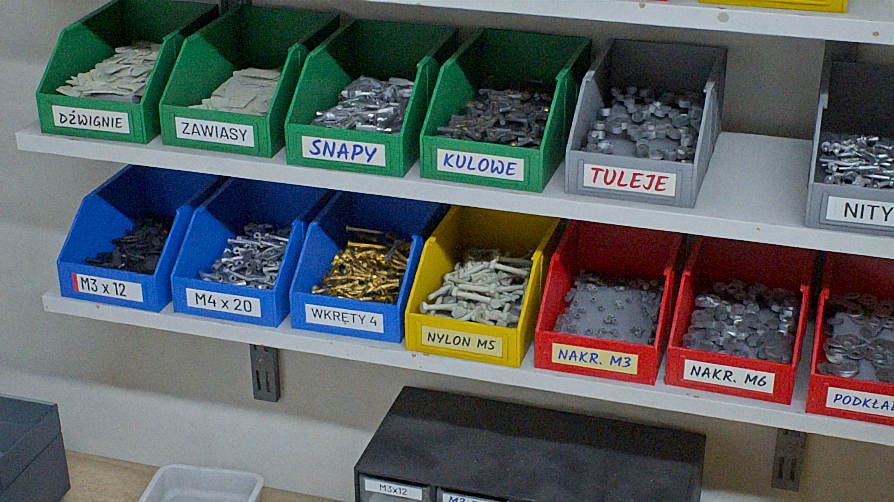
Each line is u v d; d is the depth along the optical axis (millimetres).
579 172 1060
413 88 1105
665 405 1118
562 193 1074
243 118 1130
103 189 1295
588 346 1124
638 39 1186
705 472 1359
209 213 1273
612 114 1147
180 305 1230
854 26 941
